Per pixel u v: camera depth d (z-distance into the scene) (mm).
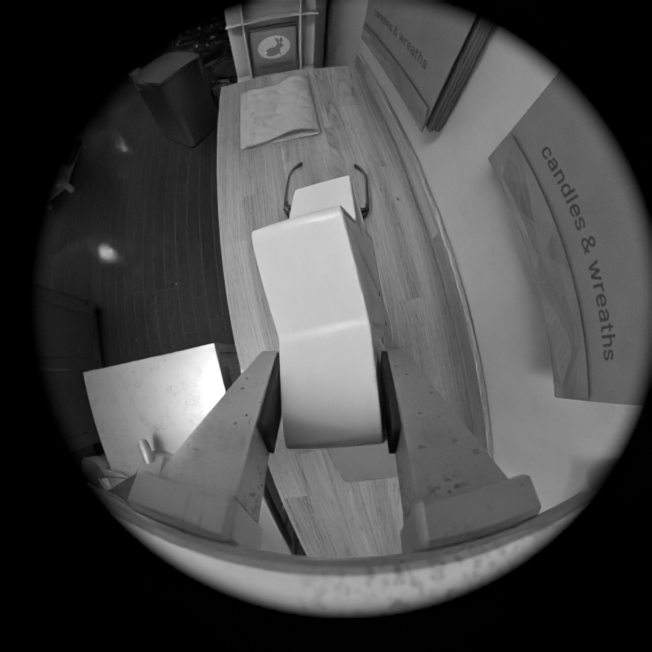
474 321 437
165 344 1278
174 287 1329
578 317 168
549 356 266
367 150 531
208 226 1396
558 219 172
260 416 70
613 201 110
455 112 319
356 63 567
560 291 187
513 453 346
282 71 641
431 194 470
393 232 505
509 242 308
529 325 299
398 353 93
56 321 790
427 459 55
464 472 51
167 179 1423
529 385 308
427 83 278
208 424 64
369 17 320
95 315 1154
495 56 188
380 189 517
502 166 219
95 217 1341
